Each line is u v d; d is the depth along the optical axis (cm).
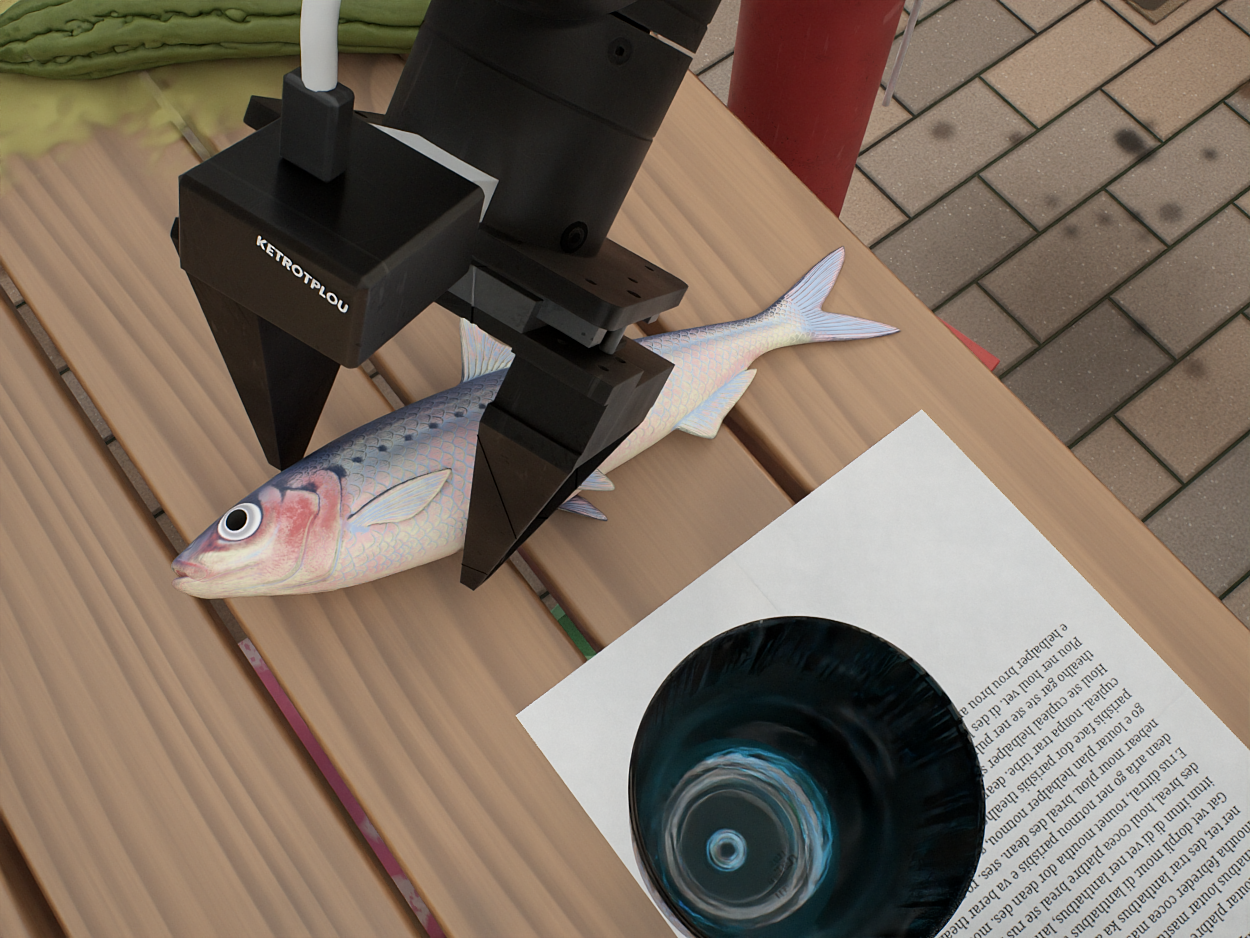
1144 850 33.2
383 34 41.8
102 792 33.9
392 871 98.0
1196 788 33.9
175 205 41.6
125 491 37.6
